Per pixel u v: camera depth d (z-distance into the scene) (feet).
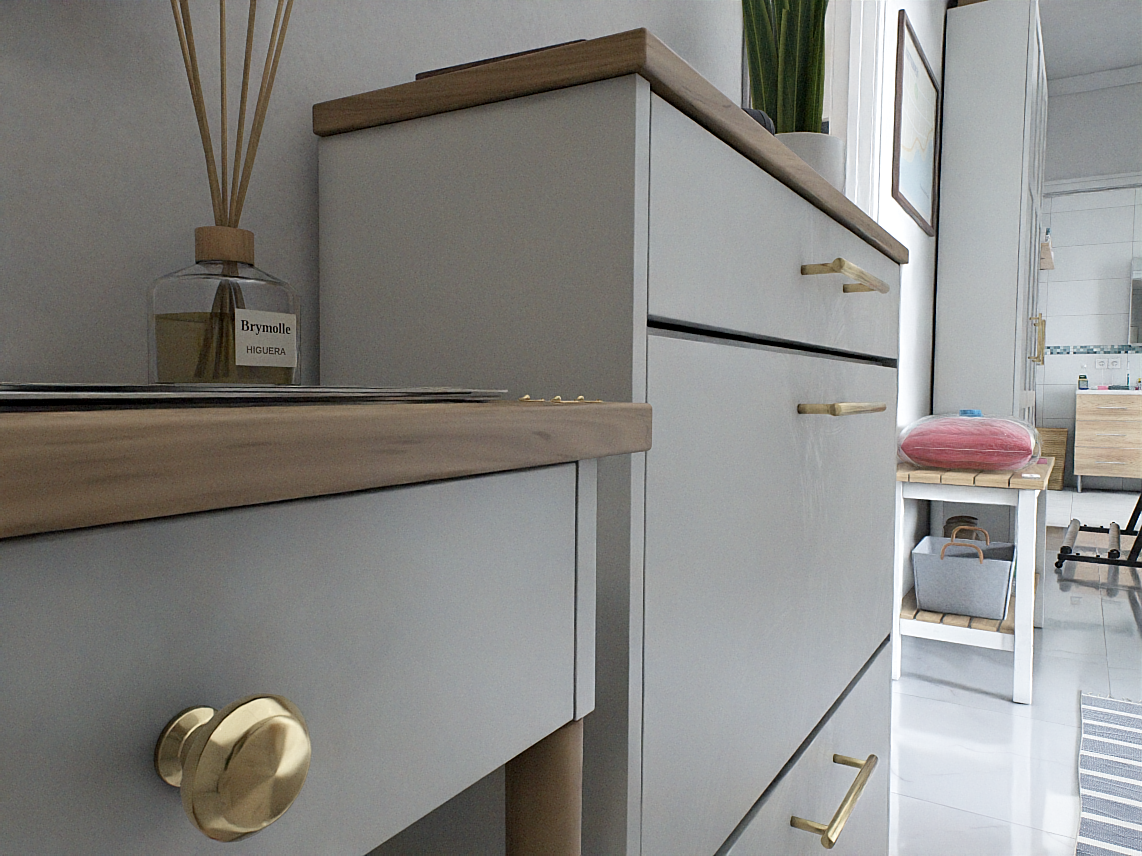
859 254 3.186
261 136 1.927
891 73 7.911
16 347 1.503
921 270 9.764
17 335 1.504
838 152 3.704
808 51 3.760
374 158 1.924
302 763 0.702
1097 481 24.042
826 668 2.948
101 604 0.658
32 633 0.617
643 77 1.610
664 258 1.709
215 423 0.671
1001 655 8.734
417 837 1.925
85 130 1.595
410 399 1.092
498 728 1.119
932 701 7.410
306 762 0.707
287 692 0.816
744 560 2.183
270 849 0.806
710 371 1.942
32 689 0.618
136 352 1.689
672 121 1.720
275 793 0.677
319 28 2.063
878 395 3.573
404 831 1.945
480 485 1.068
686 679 1.875
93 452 0.590
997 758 6.291
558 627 1.242
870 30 7.262
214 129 1.824
